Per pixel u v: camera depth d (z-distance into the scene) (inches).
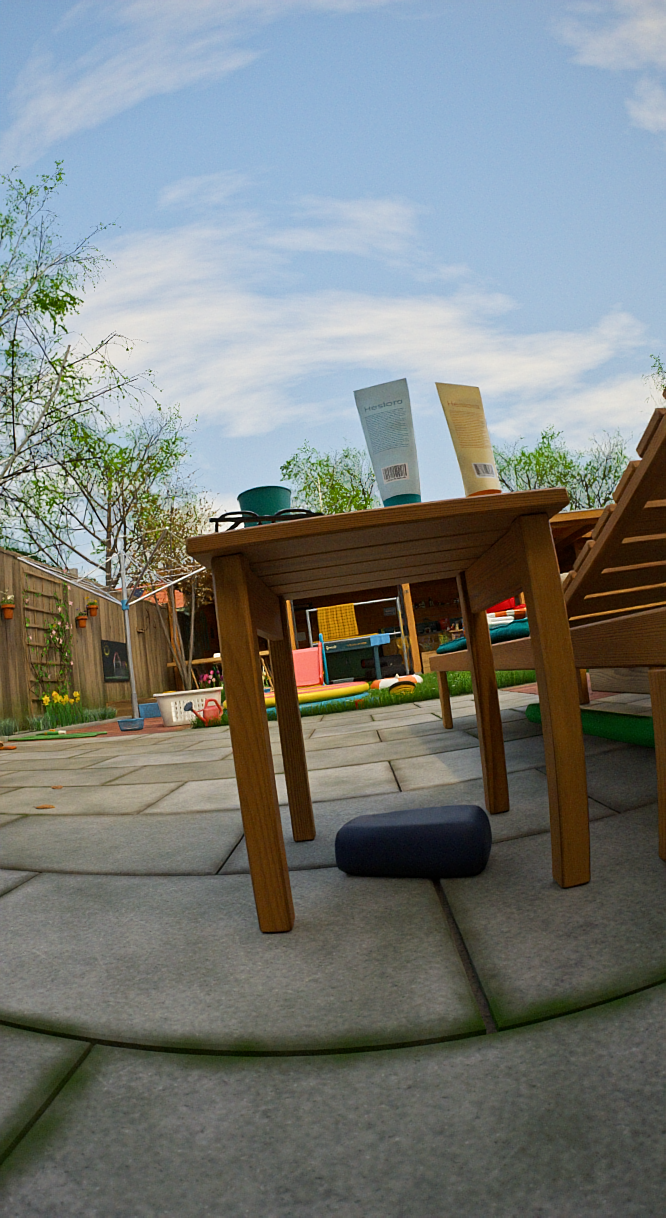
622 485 21.67
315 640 528.71
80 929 19.99
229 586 21.13
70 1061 10.58
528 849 23.94
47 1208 5.06
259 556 22.45
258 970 16.30
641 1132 5.65
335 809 39.30
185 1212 5.58
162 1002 14.20
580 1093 7.50
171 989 15.08
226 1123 8.48
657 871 17.32
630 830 22.57
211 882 26.00
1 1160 6.28
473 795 36.69
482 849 22.23
